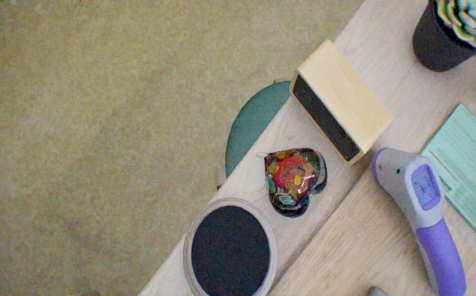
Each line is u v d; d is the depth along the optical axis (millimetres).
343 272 499
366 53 577
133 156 1153
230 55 1226
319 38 1244
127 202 1124
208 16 1254
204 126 1176
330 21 1257
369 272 499
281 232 520
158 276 506
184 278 506
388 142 549
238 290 382
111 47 1226
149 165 1148
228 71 1215
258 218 411
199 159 1154
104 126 1171
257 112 819
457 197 527
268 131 549
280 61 1225
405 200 461
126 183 1135
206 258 388
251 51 1230
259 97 826
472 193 529
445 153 540
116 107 1184
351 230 510
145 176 1141
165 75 1209
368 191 521
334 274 498
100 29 1239
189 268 399
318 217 525
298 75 505
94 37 1233
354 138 475
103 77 1204
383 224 512
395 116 557
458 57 514
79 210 1117
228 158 798
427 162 455
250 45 1235
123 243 1099
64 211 1116
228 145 805
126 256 1092
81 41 1229
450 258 454
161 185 1136
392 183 476
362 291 494
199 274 385
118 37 1234
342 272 498
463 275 461
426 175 458
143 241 1101
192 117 1181
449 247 455
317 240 507
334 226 511
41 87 1194
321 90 487
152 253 1095
